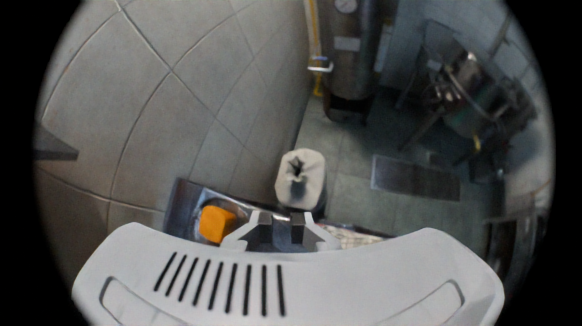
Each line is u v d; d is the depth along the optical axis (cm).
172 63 21.4
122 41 8.1
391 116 126.0
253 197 74.0
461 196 80.6
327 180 116.5
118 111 13.1
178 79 24.5
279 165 103.4
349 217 102.7
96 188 9.6
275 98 76.3
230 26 32.2
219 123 42.3
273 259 5.1
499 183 60.2
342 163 119.2
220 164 46.5
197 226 33.6
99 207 9.7
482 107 32.8
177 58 22.0
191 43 23.6
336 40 59.7
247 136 59.3
